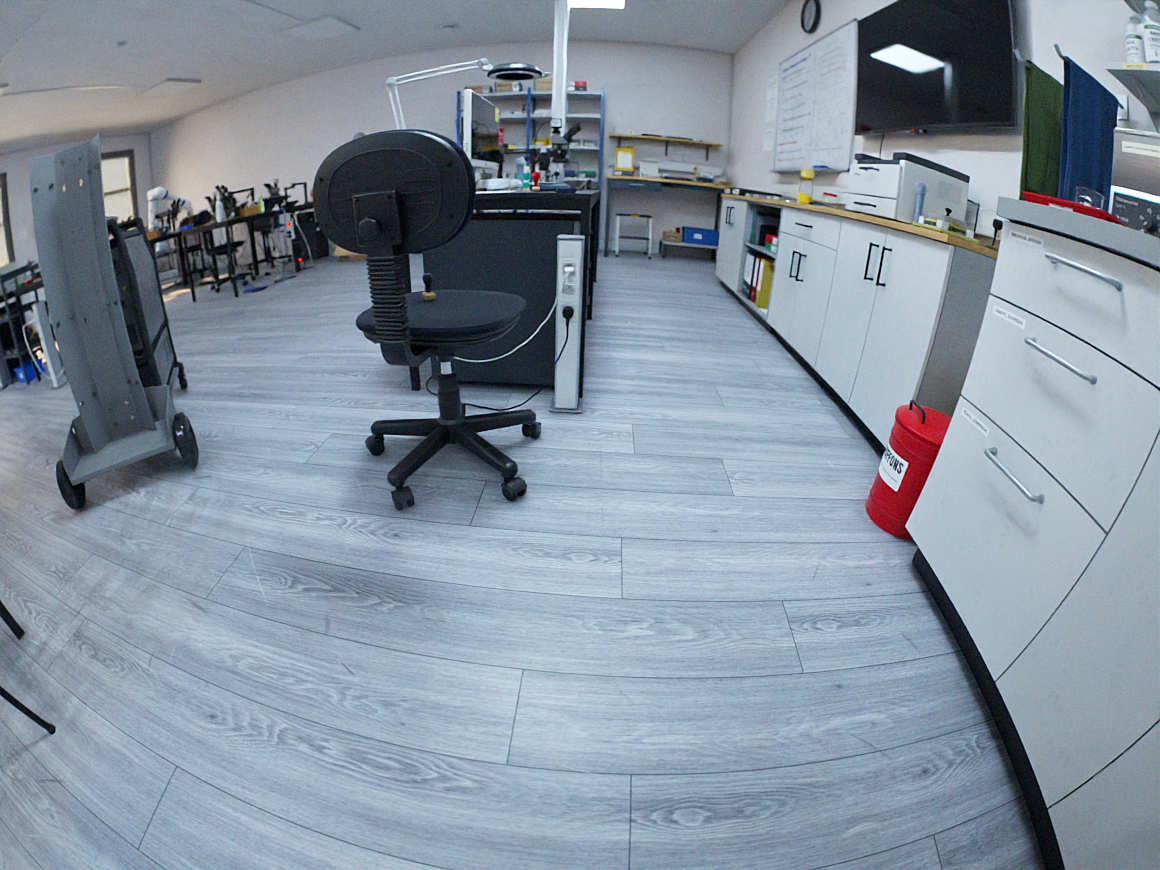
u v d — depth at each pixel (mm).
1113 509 364
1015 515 595
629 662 803
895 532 1078
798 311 2144
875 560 1010
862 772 555
